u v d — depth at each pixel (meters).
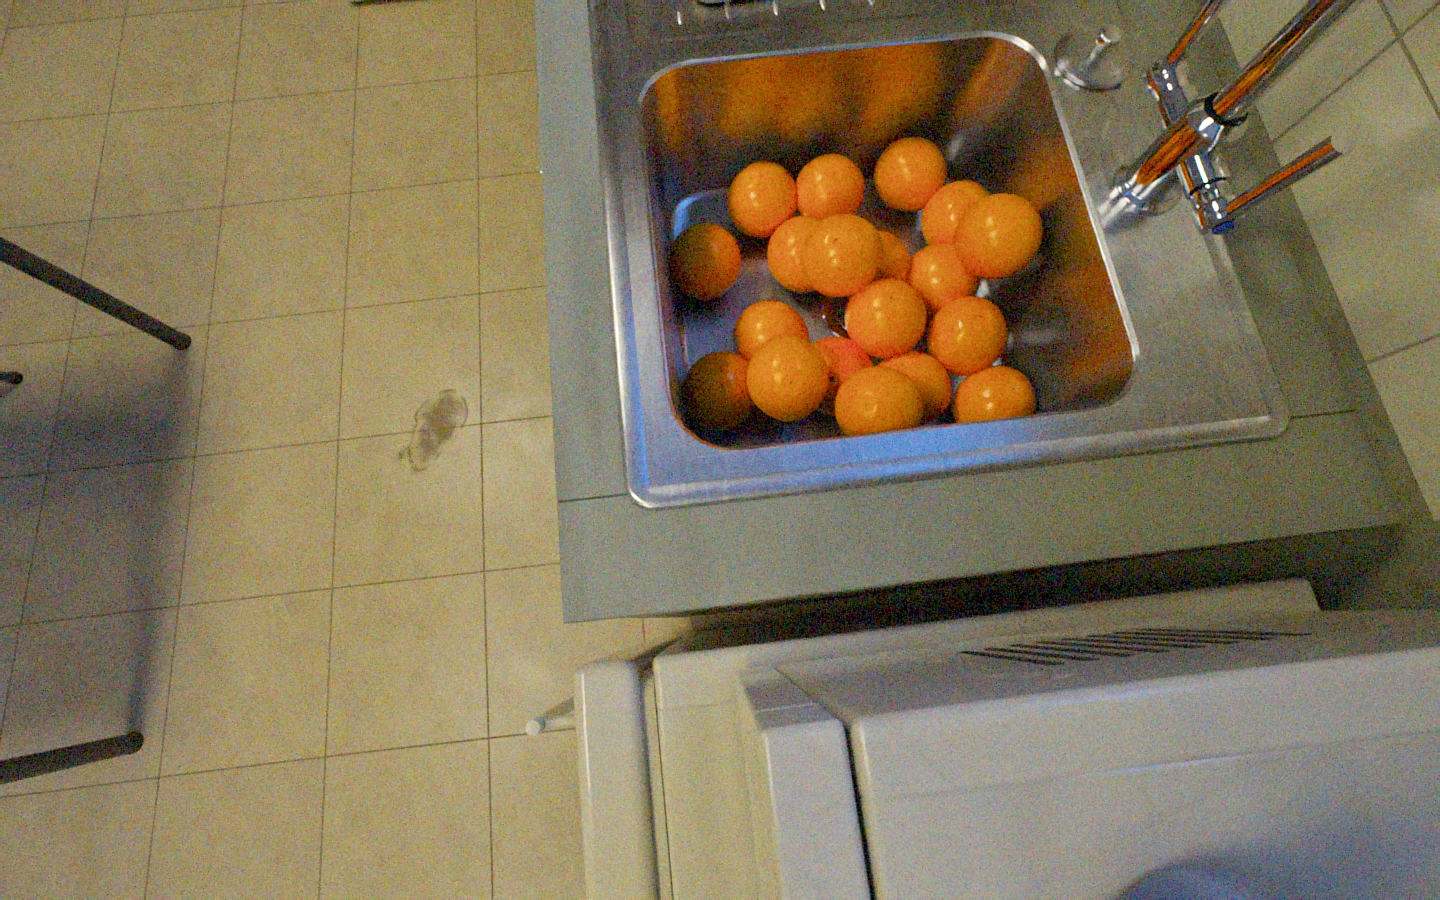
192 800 1.215
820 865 0.196
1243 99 0.410
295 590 1.319
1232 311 0.479
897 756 0.203
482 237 1.538
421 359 1.455
